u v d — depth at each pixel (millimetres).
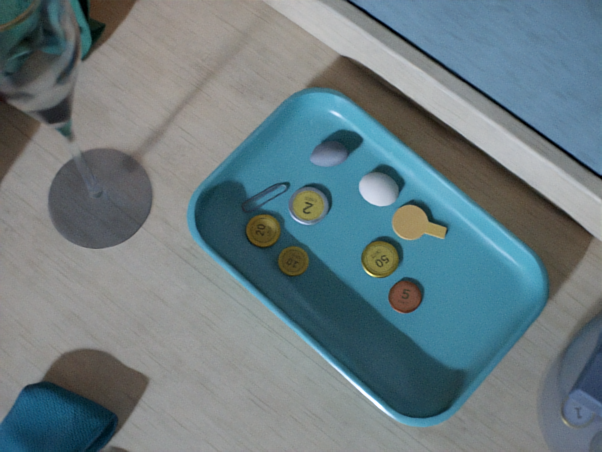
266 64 717
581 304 664
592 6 509
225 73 715
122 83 712
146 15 729
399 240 671
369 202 679
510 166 679
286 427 639
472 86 662
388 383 642
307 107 694
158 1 733
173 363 651
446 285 662
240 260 666
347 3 676
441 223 675
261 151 687
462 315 655
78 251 674
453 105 665
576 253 675
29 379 647
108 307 662
